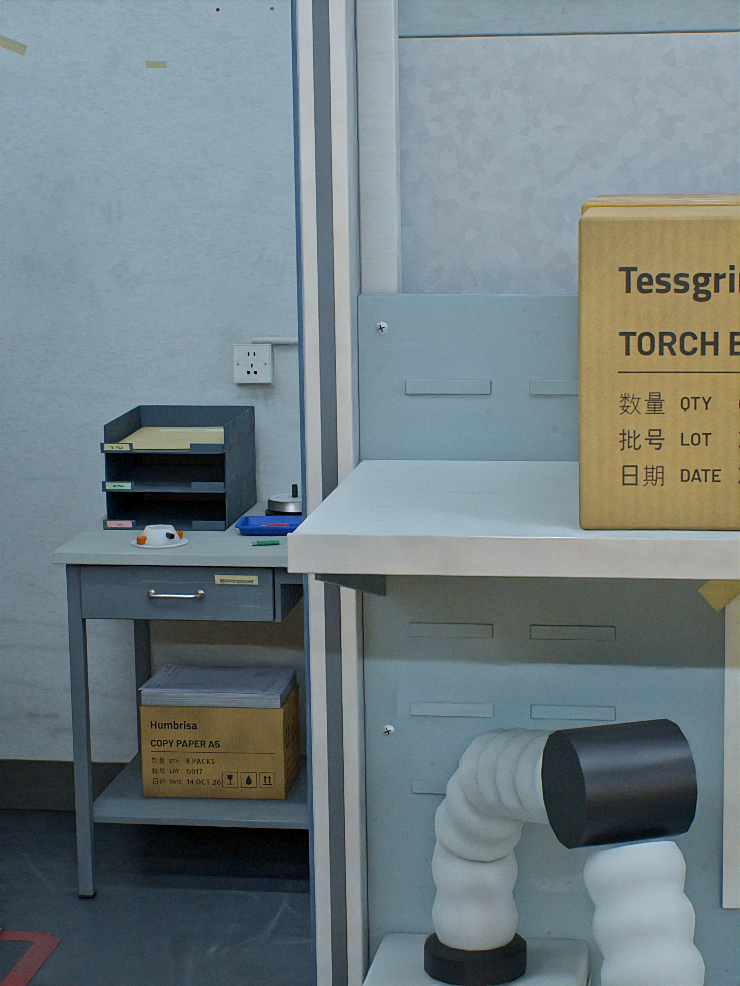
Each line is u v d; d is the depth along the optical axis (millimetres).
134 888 5110
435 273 1551
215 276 5384
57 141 5385
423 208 1545
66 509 5531
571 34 1523
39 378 5487
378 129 1447
